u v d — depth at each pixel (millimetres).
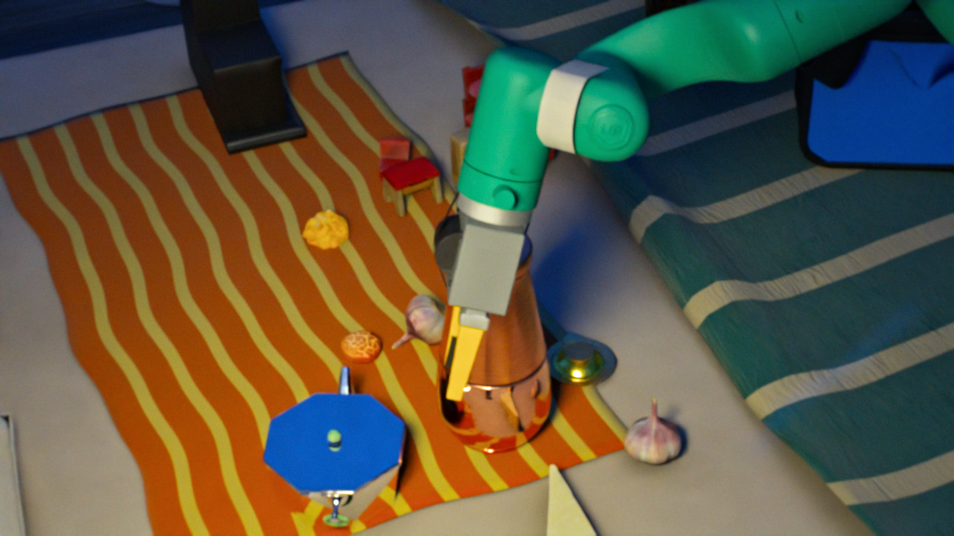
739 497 1858
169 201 2266
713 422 1943
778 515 1837
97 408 1982
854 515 1835
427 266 2155
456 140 2225
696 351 2031
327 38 2557
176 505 1863
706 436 1927
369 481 1796
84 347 2056
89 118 2411
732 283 2072
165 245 2197
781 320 2044
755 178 2271
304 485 1793
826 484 1869
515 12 2588
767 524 1828
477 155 1618
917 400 1955
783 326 2034
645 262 2155
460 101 2428
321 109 2415
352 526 1831
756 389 1955
